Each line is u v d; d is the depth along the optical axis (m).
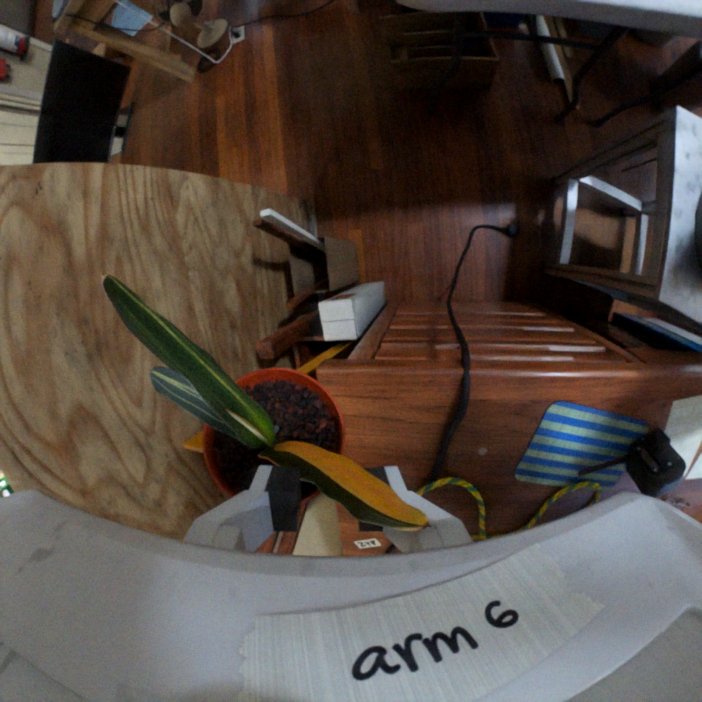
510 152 0.659
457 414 0.292
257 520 0.073
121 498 0.379
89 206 0.293
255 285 0.729
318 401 0.166
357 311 0.588
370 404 0.339
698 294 0.195
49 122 0.573
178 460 0.512
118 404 0.391
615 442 0.239
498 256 0.826
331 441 0.159
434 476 0.336
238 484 0.145
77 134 0.773
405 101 0.697
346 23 0.571
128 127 1.011
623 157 0.277
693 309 0.209
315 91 0.762
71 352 0.308
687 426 0.178
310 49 0.669
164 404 0.484
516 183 0.700
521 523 0.334
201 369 0.113
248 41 0.686
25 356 0.234
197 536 0.055
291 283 0.899
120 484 0.381
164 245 0.453
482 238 0.823
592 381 0.234
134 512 0.400
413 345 0.468
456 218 0.827
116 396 0.387
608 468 0.253
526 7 0.097
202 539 0.054
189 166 1.037
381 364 0.329
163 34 0.691
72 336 0.308
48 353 0.270
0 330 0.193
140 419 0.433
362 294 0.645
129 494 0.396
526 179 0.680
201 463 0.573
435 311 0.715
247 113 0.865
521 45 0.414
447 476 0.344
